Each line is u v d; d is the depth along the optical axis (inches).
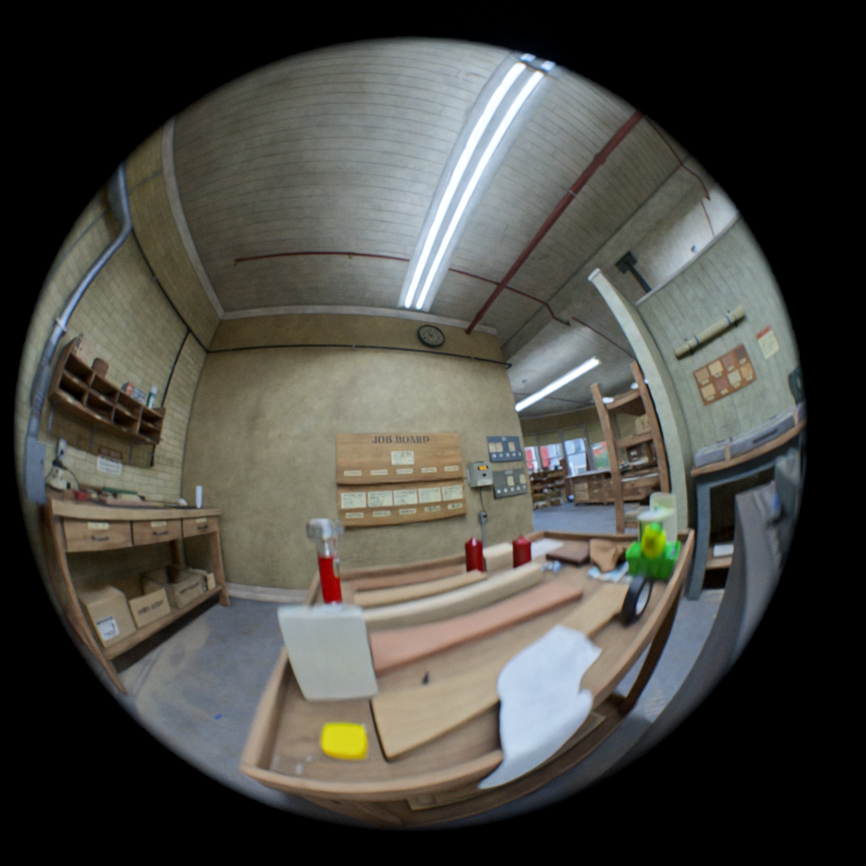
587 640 5.51
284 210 40.59
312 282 75.00
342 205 44.77
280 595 55.43
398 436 83.19
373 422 82.67
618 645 4.03
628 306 39.52
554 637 6.41
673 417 26.74
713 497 21.27
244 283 64.27
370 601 13.60
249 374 74.14
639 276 40.04
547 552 18.91
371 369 88.60
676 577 4.66
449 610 12.26
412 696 4.64
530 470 243.72
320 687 4.56
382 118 15.71
